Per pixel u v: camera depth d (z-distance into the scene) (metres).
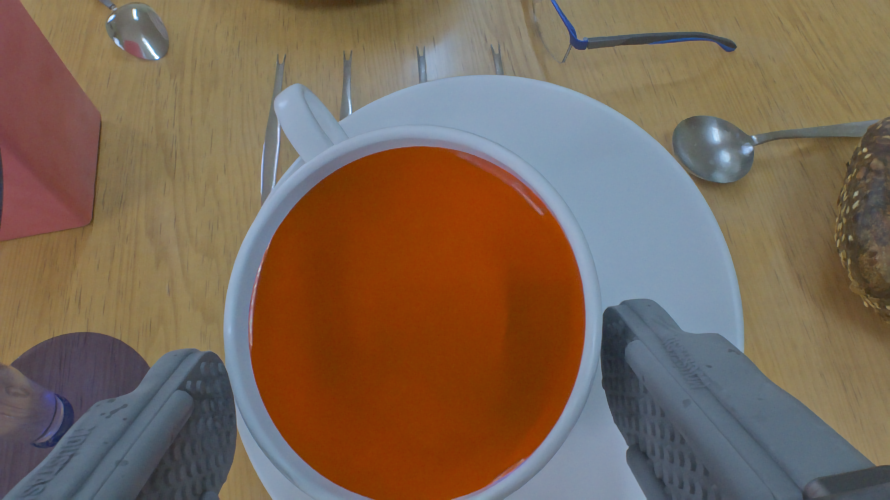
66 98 0.298
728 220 0.316
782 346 0.285
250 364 0.137
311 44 0.368
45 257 0.301
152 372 0.115
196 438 0.114
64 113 0.294
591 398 0.162
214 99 0.348
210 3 0.384
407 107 0.185
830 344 0.286
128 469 0.085
